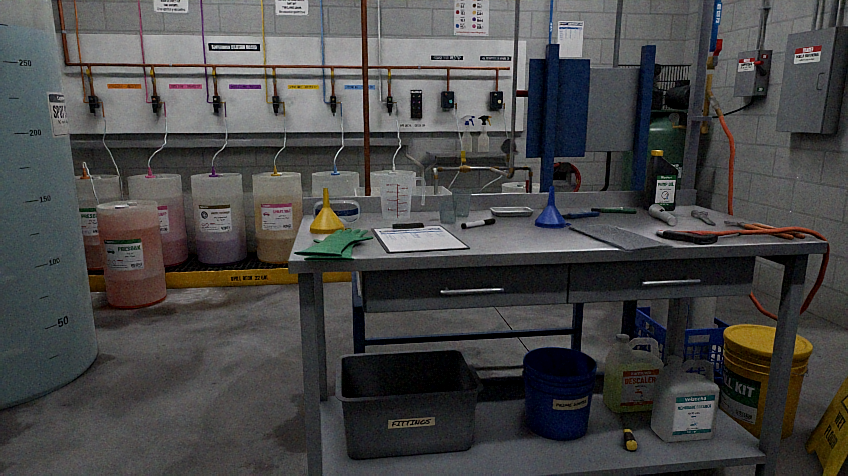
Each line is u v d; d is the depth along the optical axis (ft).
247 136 14.950
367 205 6.786
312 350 5.031
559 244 5.238
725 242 5.313
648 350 9.170
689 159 7.391
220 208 13.738
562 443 6.175
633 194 7.212
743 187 13.845
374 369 6.700
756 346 7.343
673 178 6.831
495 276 5.098
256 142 14.477
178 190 13.917
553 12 15.317
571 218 6.447
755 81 12.874
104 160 14.605
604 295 5.284
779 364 5.744
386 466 5.780
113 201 13.688
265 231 14.061
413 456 5.946
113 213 11.739
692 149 7.366
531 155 7.349
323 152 15.301
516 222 6.246
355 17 14.672
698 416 6.161
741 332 7.801
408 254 4.883
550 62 6.992
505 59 15.318
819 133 11.152
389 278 4.969
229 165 15.047
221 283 13.721
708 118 7.068
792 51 11.748
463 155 8.604
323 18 14.574
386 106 15.166
